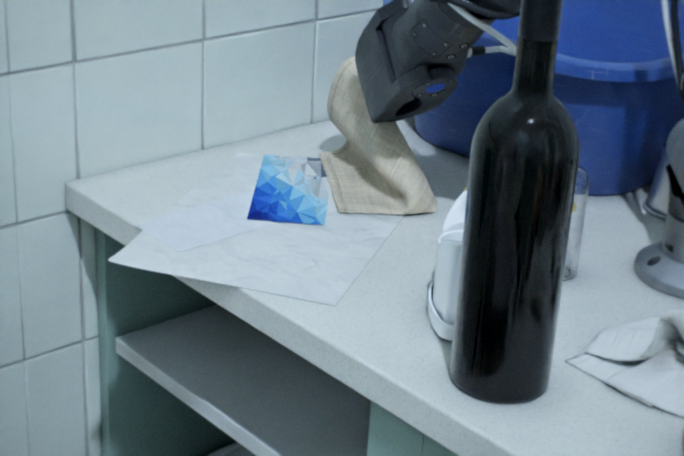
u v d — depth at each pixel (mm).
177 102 1358
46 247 1310
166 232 1191
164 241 1173
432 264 1159
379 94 1212
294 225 1221
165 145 1366
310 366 1347
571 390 970
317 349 1034
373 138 1275
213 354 1360
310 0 1432
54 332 1353
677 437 917
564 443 903
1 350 1316
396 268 1148
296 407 1272
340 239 1197
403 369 986
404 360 999
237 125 1423
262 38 1405
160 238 1179
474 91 1360
